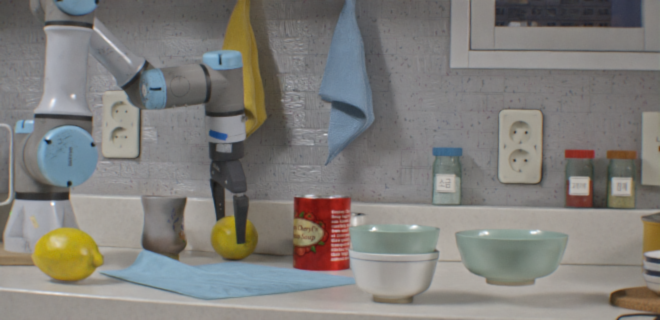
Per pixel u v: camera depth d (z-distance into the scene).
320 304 1.253
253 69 1.819
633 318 1.148
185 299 1.269
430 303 1.268
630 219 1.647
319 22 1.821
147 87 1.566
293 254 1.605
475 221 1.704
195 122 1.875
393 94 1.794
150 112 1.895
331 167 1.820
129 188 1.907
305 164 1.830
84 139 1.491
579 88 1.722
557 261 1.234
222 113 1.623
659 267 1.224
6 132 1.965
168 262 1.470
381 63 1.798
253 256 1.754
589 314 1.181
